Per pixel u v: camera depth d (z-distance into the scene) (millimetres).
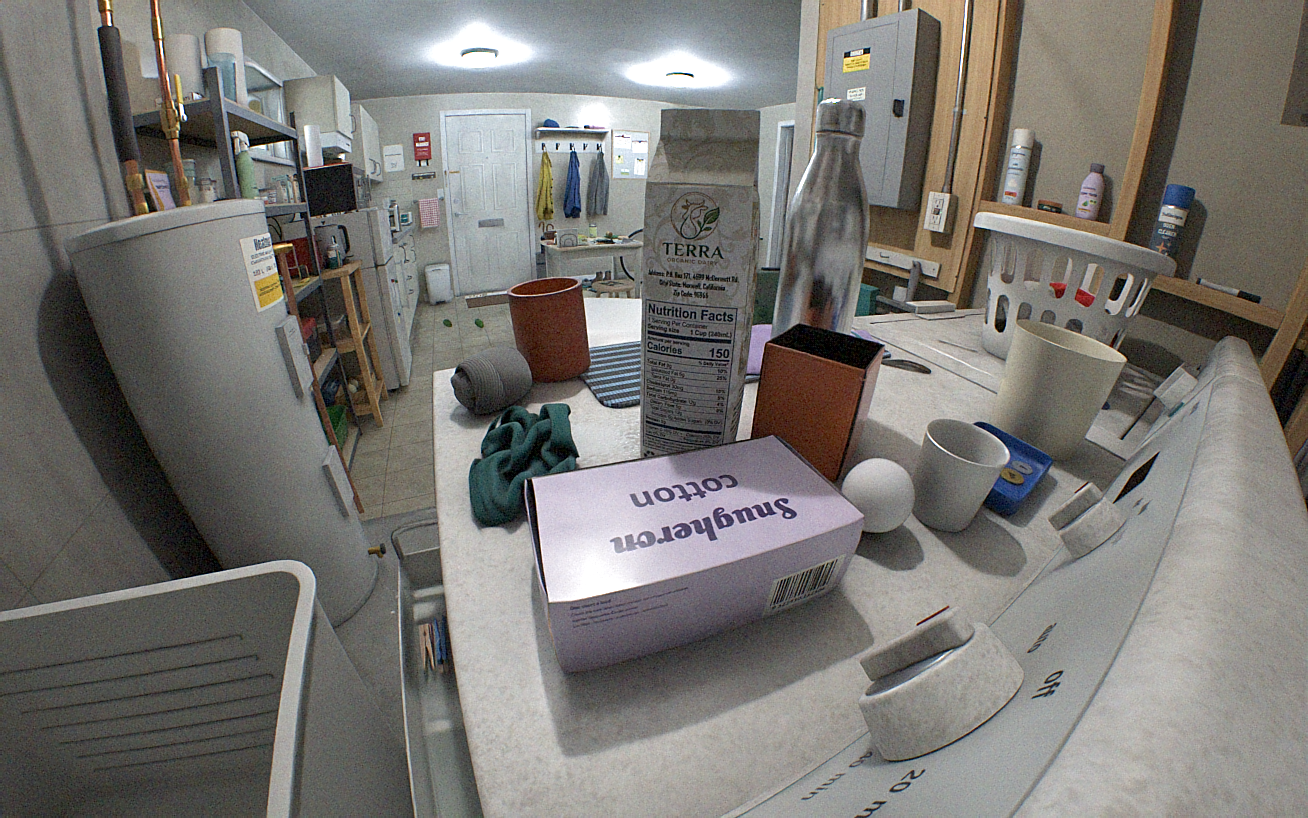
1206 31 409
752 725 173
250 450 808
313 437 1004
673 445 334
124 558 645
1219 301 525
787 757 158
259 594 295
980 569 248
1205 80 449
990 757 69
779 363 326
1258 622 52
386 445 2009
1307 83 222
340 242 1870
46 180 466
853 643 209
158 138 834
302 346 961
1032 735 65
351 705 302
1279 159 381
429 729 409
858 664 197
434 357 3069
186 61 771
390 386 2492
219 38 790
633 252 3198
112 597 231
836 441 319
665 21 2202
